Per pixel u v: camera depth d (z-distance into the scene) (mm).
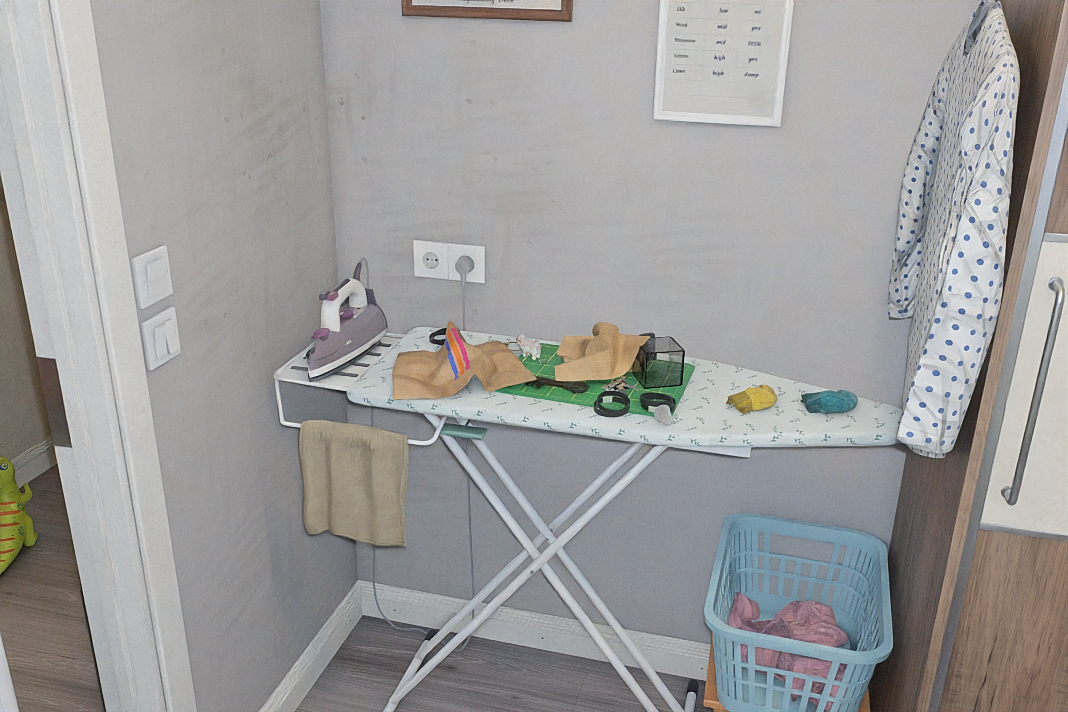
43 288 1492
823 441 1761
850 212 1942
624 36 1932
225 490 1930
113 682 1802
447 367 1936
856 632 2127
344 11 2062
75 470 1629
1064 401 1403
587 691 2392
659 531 2329
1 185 3036
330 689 2383
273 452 2100
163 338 1655
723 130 1948
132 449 1612
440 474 2434
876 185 1911
